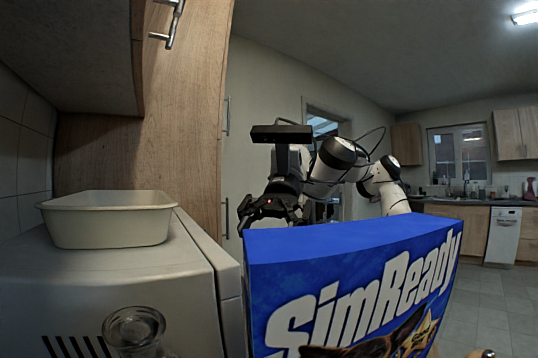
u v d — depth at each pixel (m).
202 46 0.635
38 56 0.135
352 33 1.309
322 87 1.967
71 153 0.387
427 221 0.154
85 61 0.198
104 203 0.367
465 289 1.244
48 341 0.064
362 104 2.486
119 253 0.179
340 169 0.448
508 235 1.247
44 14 0.084
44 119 0.285
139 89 0.338
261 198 0.384
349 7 1.032
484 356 0.065
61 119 0.362
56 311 0.080
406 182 2.945
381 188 0.711
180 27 0.580
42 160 0.293
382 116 2.898
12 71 0.132
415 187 2.920
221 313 0.181
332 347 0.101
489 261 1.400
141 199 0.429
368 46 1.447
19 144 0.192
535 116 1.068
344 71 1.941
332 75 2.055
